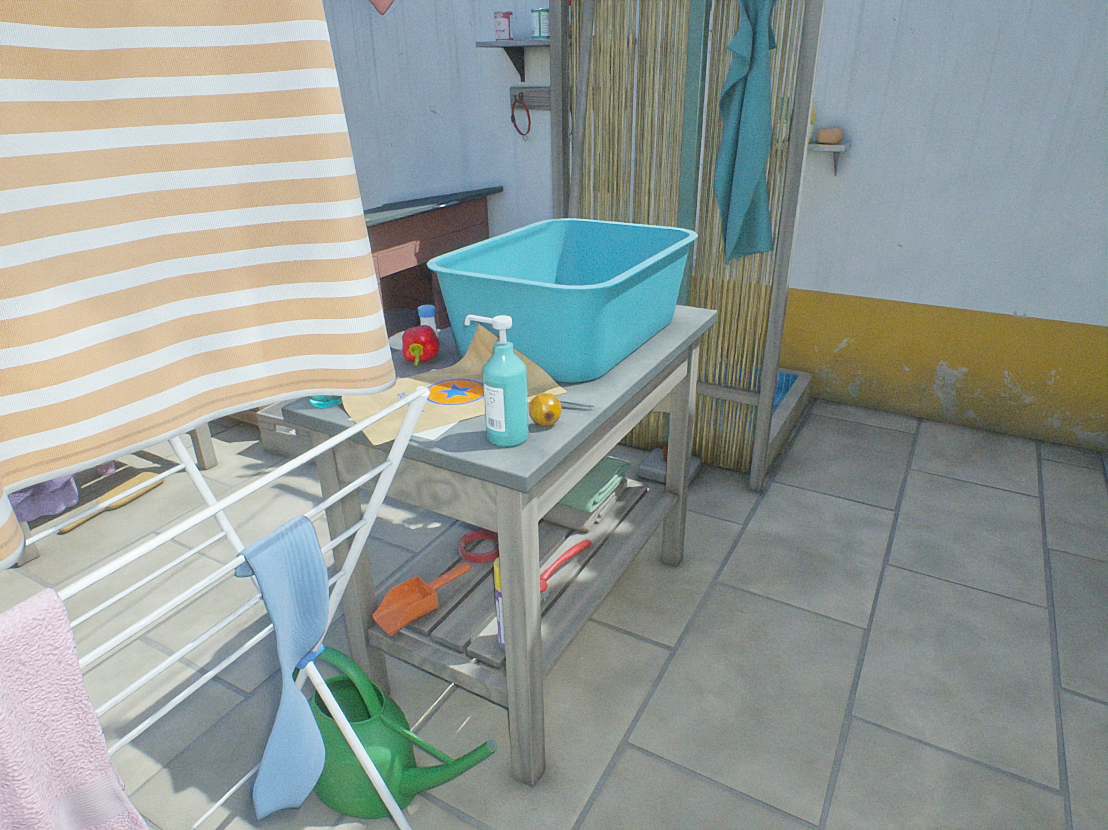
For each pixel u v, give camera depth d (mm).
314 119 582
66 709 474
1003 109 2356
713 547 2120
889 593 1924
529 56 3084
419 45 3325
